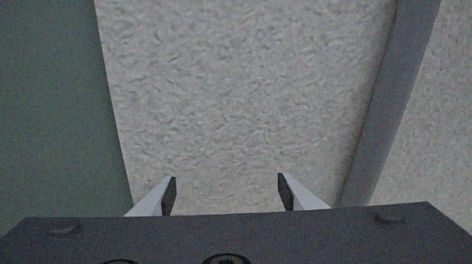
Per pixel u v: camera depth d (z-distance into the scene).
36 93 0.158
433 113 0.216
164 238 0.070
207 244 0.068
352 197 0.224
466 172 0.269
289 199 0.148
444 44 0.185
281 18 0.156
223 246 0.067
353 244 0.065
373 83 0.190
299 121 0.194
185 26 0.148
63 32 0.144
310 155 0.213
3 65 0.146
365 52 0.177
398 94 0.175
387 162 0.235
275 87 0.177
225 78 0.168
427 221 0.072
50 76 0.155
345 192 0.228
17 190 0.189
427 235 0.066
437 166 0.253
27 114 0.163
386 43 0.176
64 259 0.062
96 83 0.162
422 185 0.263
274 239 0.069
